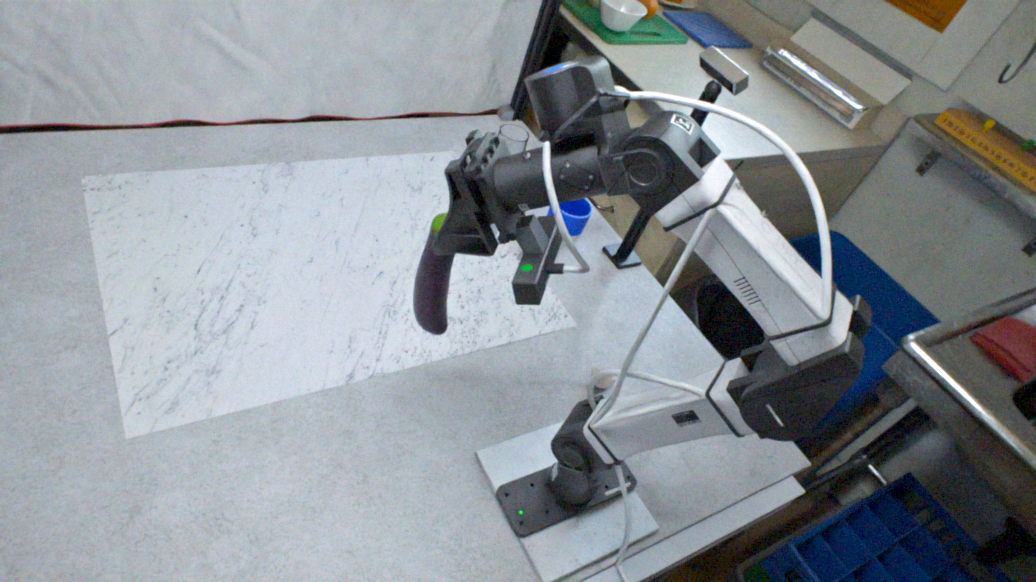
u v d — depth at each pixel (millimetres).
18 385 773
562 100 545
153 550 688
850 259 1765
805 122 1586
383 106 1374
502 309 1082
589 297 1164
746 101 1579
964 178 1530
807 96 1698
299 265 1029
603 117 539
